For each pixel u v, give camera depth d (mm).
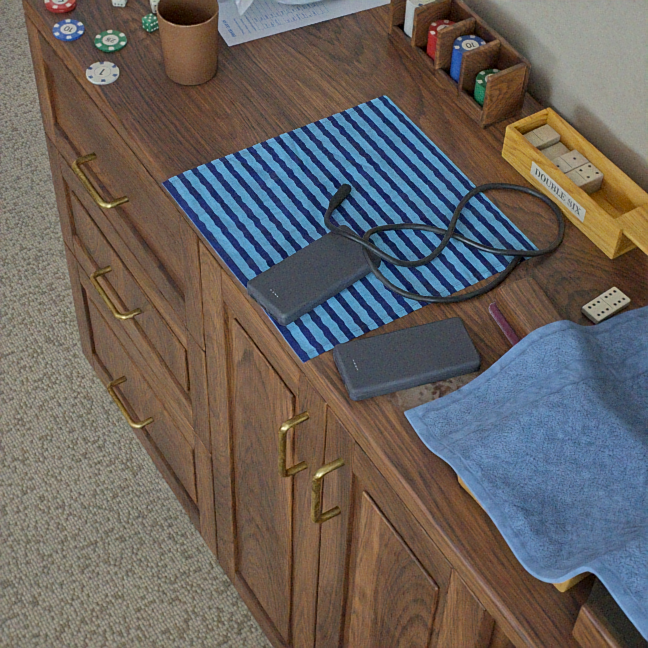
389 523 1308
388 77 1601
